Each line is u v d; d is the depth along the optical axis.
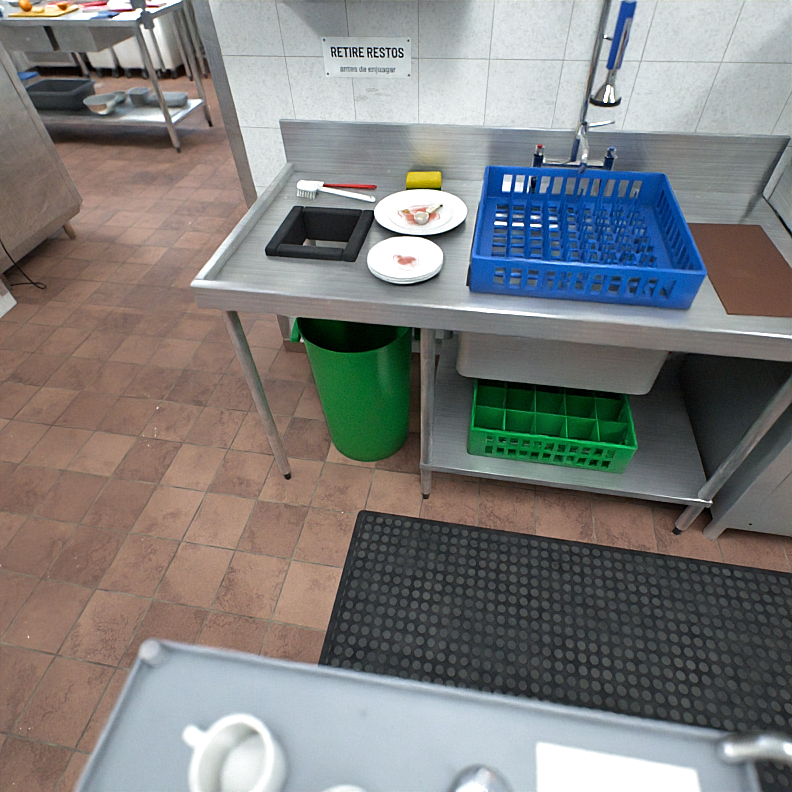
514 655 1.430
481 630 1.479
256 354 2.358
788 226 1.337
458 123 1.509
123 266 2.921
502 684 1.381
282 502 1.806
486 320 1.112
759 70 1.288
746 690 1.354
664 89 1.354
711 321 1.090
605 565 1.603
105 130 4.484
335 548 1.677
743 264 1.230
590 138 1.455
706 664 1.400
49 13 3.559
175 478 1.890
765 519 1.471
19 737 1.336
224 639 1.489
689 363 1.864
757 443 1.371
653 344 1.079
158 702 0.639
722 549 1.634
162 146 4.181
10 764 1.295
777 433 1.288
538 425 1.629
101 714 1.366
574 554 1.631
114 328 2.525
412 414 2.073
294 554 1.667
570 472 1.585
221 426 2.059
